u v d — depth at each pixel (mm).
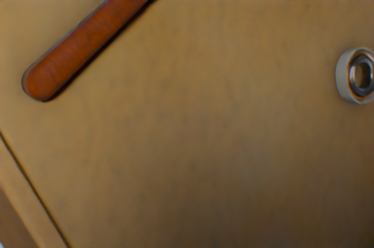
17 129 382
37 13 386
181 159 439
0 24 375
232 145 460
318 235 502
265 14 472
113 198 414
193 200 444
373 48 528
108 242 413
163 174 432
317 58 498
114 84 413
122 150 416
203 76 446
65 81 380
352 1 515
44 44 389
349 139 517
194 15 441
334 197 510
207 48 447
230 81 458
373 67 516
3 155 377
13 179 381
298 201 491
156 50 427
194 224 445
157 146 429
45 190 391
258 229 473
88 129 404
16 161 383
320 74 500
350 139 517
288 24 483
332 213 509
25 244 400
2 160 377
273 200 479
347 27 513
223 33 454
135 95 420
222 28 453
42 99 378
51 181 393
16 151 382
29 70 374
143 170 424
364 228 527
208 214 451
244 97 464
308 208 497
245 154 466
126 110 417
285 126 483
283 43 481
